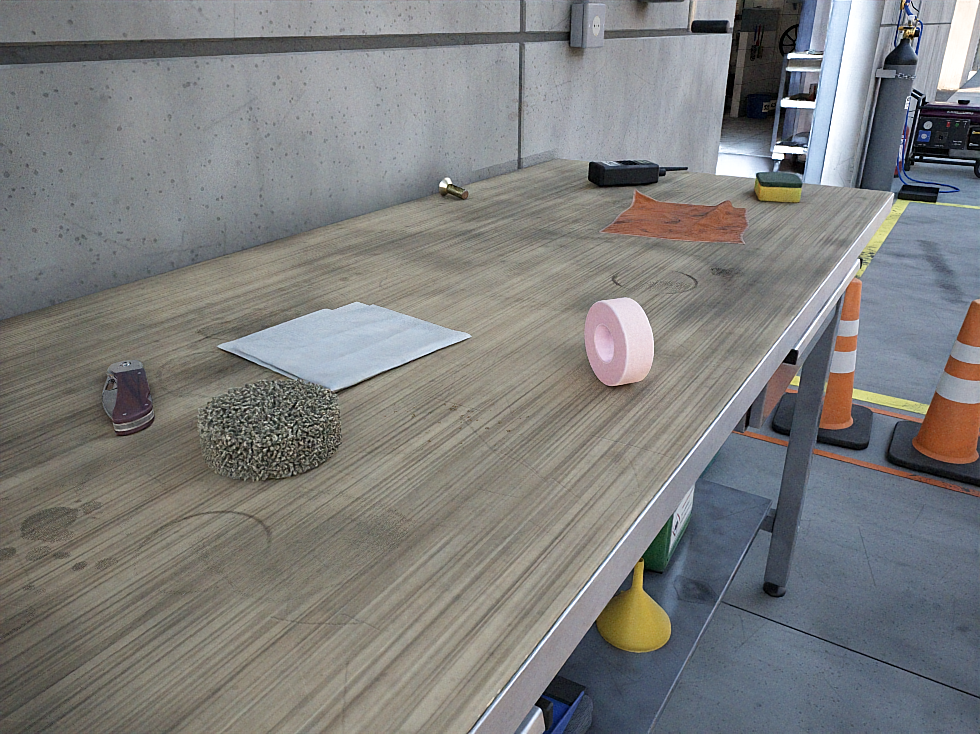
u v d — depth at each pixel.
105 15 0.788
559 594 0.400
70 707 0.334
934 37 8.102
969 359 2.042
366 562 0.423
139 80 0.834
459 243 1.027
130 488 0.490
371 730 0.323
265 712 0.332
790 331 0.762
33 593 0.400
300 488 0.490
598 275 0.899
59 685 0.345
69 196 0.797
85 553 0.430
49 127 0.766
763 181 1.258
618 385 0.629
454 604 0.393
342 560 0.425
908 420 2.397
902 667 1.482
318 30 1.029
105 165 0.822
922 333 3.063
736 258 0.964
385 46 1.150
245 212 0.993
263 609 0.389
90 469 0.510
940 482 2.072
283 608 0.390
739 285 0.866
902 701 1.408
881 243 4.293
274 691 0.342
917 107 6.144
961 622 1.593
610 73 1.801
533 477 0.502
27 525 0.454
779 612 1.619
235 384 0.629
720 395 0.612
